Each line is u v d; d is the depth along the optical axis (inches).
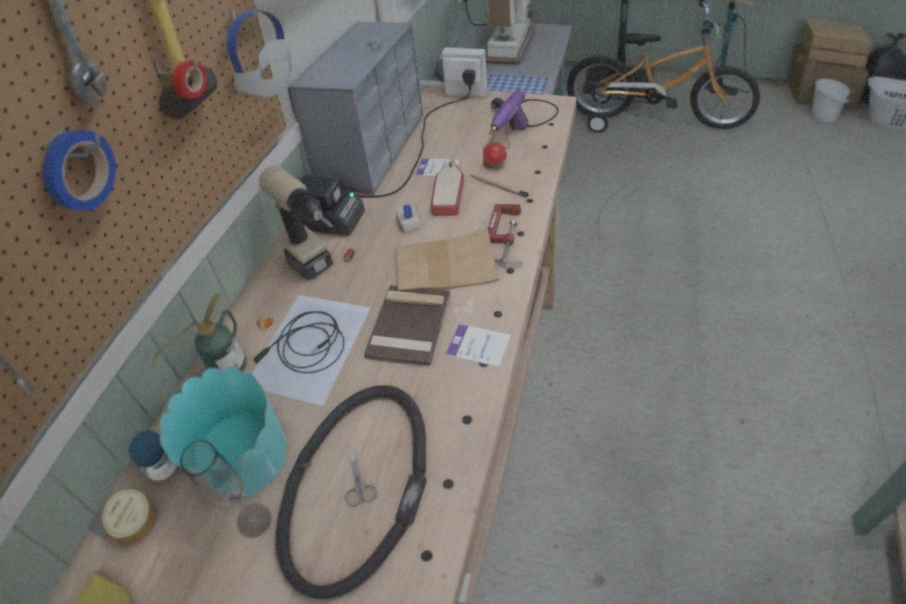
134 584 27.49
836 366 76.77
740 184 112.57
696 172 116.50
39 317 26.66
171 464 33.43
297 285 47.74
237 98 43.30
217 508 32.01
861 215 102.73
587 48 157.07
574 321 87.83
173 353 39.07
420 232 52.49
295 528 31.19
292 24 51.27
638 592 55.59
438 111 69.89
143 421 35.87
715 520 61.34
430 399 38.56
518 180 58.01
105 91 29.30
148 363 36.46
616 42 154.00
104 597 26.07
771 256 95.97
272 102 48.18
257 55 45.17
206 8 38.25
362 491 33.10
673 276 93.98
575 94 132.54
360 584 28.19
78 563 28.02
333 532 31.05
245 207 47.12
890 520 57.36
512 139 64.07
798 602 51.91
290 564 28.76
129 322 34.55
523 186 57.19
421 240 51.62
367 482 33.71
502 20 89.89
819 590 52.52
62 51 26.86
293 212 45.59
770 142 124.12
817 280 90.60
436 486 33.43
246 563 29.26
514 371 41.20
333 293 46.88
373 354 41.28
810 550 56.51
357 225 53.67
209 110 40.15
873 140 123.17
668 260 97.01
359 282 47.78
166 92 34.09
